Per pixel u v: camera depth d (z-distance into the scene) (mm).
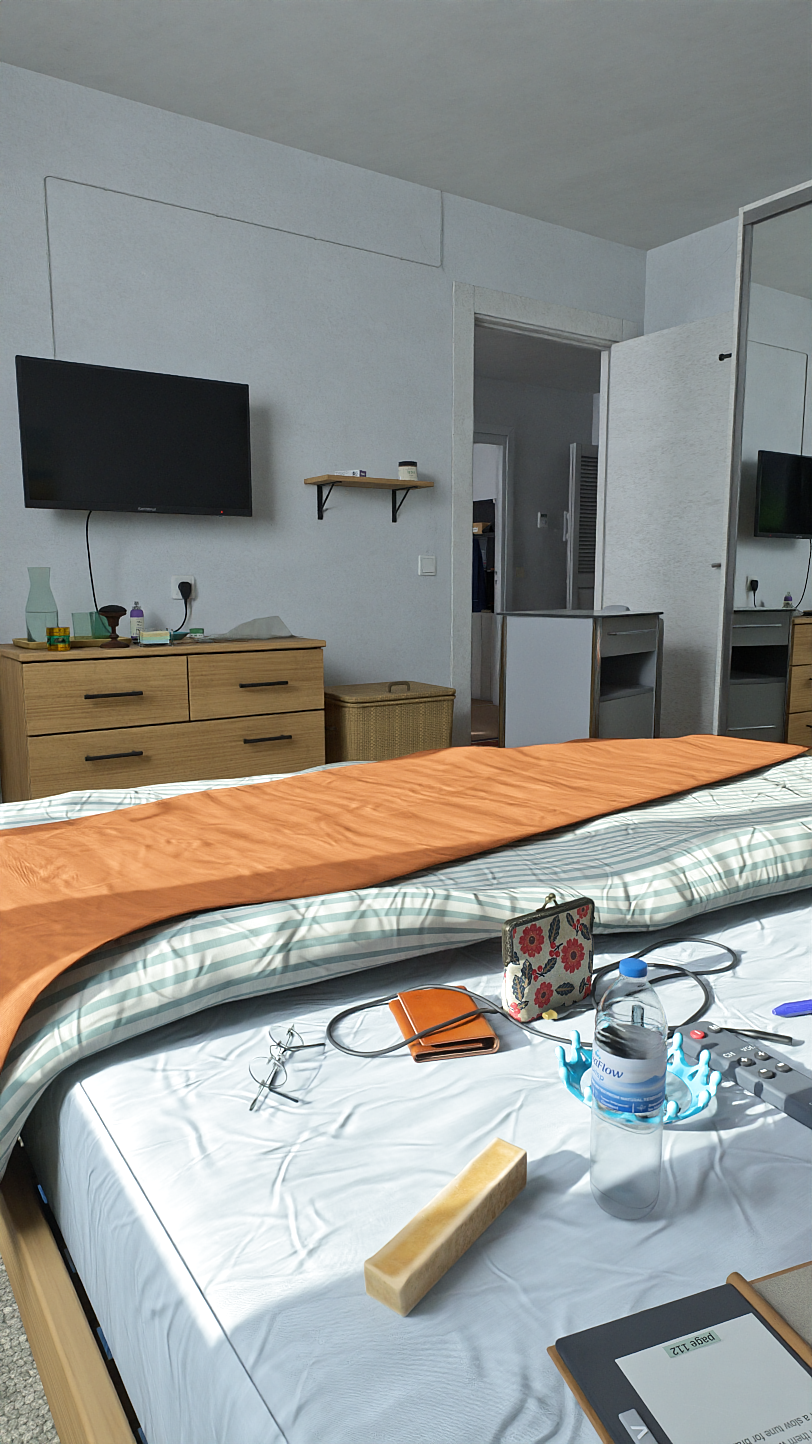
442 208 3506
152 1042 855
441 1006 886
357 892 948
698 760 1792
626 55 2592
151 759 2650
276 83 2734
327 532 3399
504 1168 630
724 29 2471
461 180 3401
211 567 3161
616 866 1141
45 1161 875
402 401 3512
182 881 1078
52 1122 833
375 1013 912
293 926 904
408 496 3581
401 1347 515
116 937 851
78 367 2689
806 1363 490
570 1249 590
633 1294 553
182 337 3007
